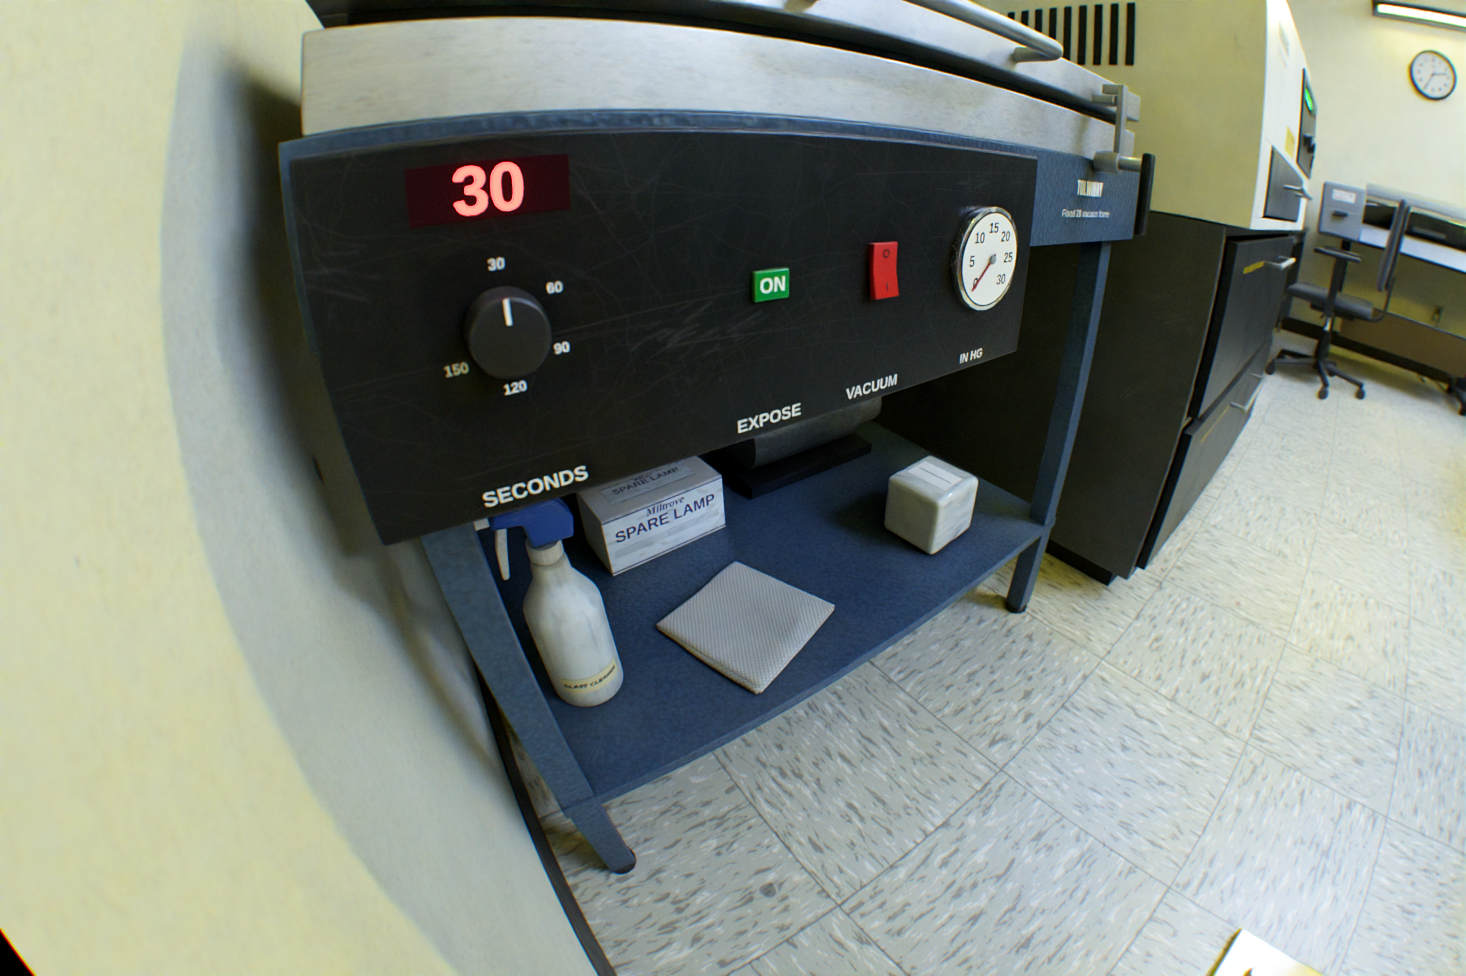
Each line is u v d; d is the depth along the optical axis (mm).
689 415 314
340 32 165
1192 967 306
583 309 256
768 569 764
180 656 74
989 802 593
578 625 478
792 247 324
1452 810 318
